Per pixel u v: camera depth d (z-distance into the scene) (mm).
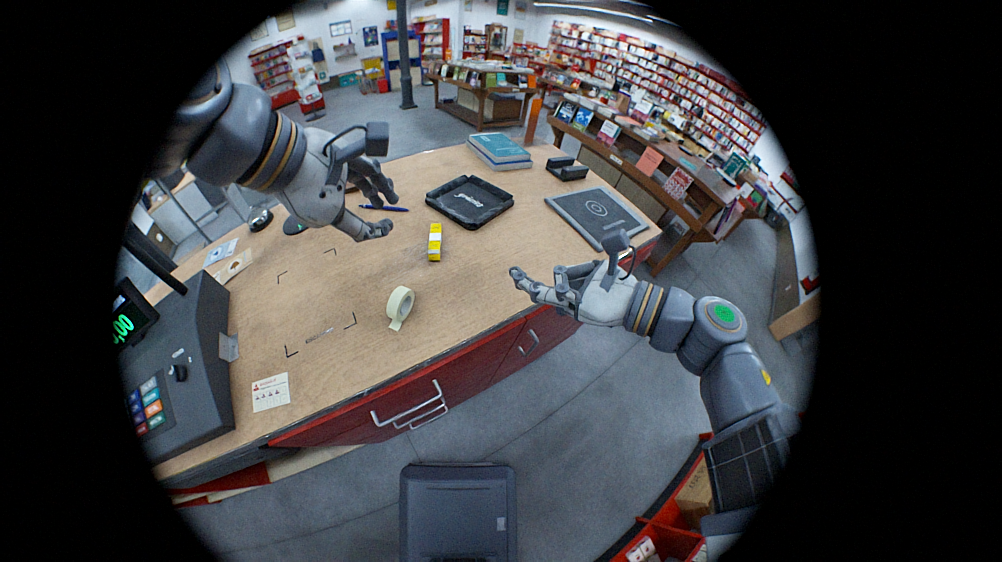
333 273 440
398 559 764
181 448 214
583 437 1099
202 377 253
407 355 369
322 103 3724
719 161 1733
